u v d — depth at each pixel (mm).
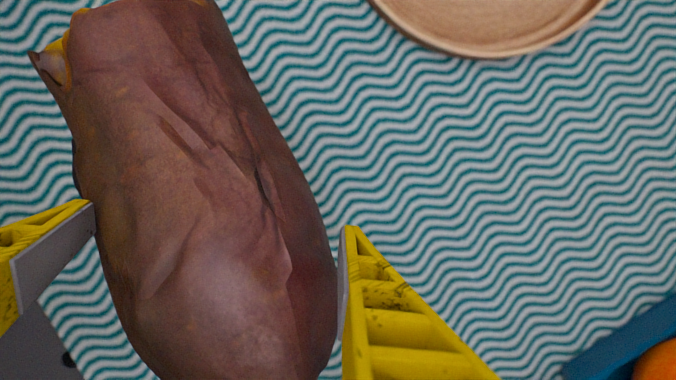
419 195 325
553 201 335
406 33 299
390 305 108
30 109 294
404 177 323
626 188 340
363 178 320
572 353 347
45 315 307
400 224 325
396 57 315
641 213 343
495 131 326
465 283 334
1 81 291
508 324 340
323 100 312
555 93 328
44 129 296
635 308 349
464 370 85
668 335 349
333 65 311
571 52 327
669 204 344
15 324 306
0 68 291
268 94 308
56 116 296
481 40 312
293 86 309
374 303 108
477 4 310
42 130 296
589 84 330
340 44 310
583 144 334
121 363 314
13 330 306
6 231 114
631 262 345
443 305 334
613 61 330
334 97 313
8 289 103
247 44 304
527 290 339
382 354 84
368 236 324
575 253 340
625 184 339
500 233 333
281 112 310
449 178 326
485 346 340
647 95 335
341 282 115
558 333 345
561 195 335
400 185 323
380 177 321
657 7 330
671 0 331
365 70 313
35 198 299
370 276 120
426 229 327
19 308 107
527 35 315
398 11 305
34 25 290
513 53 300
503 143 328
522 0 313
